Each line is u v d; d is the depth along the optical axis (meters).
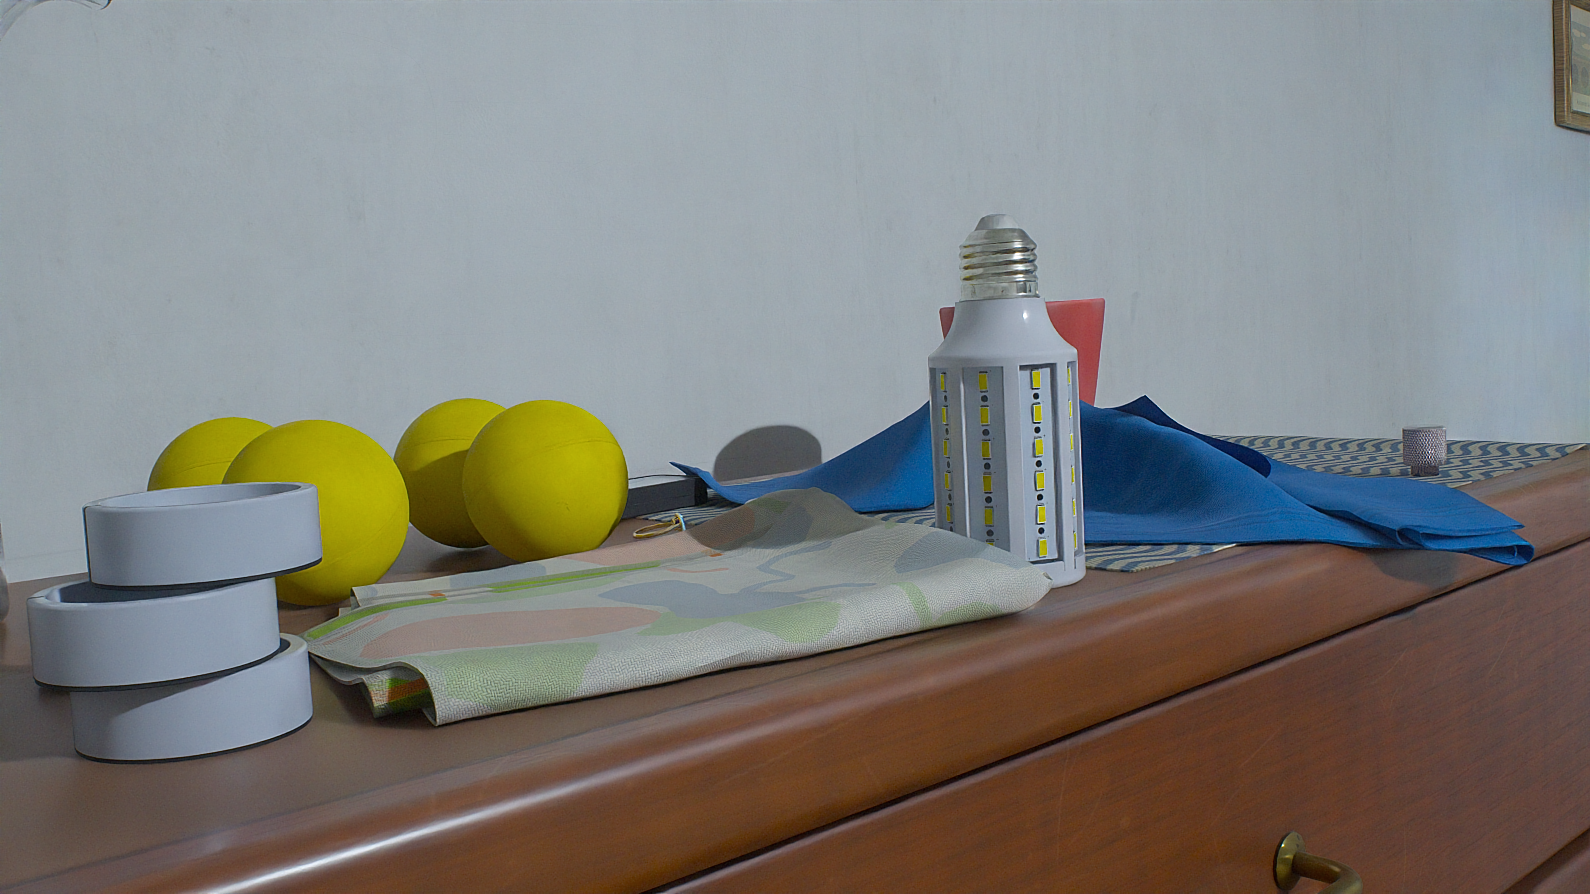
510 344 0.937
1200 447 0.596
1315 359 1.798
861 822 0.386
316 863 0.268
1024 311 0.470
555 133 0.961
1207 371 1.600
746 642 0.374
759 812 0.340
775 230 1.111
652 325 1.023
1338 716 0.562
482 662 0.347
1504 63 2.286
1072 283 1.405
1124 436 0.630
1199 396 1.588
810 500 0.525
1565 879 0.716
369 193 0.863
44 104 0.730
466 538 0.614
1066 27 1.392
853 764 0.361
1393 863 0.598
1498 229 2.274
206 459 0.551
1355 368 1.886
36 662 0.319
